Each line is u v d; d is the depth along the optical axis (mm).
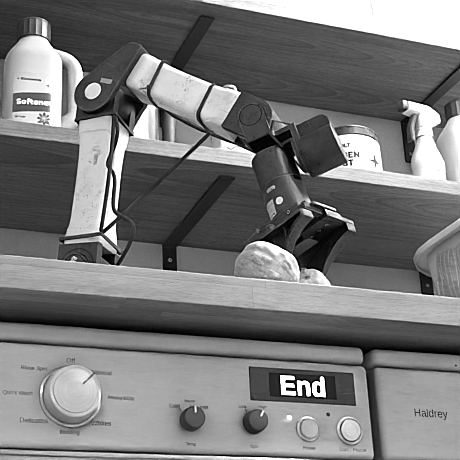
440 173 2018
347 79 2219
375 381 1284
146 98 1543
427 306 1260
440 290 1873
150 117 1878
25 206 1874
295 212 1313
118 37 2042
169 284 1150
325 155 1385
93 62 2119
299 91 2256
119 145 1537
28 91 1768
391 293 1249
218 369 1211
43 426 1115
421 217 1992
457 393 1314
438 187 1897
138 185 1815
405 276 2240
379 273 2220
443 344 1333
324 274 1387
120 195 1849
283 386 1231
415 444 1265
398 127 2392
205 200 1870
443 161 2042
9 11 1949
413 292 2232
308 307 1201
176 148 1733
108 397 1152
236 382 1213
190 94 1494
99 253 1449
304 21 2018
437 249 1809
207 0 1952
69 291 1106
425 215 1984
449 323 1262
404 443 1260
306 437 1216
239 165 1764
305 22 2021
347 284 2181
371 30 2068
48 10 1952
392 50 2124
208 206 1894
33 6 1938
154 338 1200
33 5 1936
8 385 1118
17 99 1759
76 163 1730
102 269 1129
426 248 1801
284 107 2300
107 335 1182
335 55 2132
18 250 1954
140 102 1585
